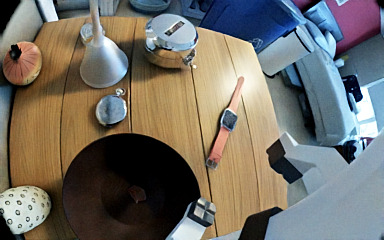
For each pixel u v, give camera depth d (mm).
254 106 334
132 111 213
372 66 1787
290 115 1727
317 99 1568
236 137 288
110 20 225
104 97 187
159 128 226
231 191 254
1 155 84
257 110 336
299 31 1054
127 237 149
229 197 250
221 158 262
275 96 1653
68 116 165
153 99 233
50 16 165
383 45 1307
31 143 125
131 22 246
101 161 161
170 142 229
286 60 1351
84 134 173
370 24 1211
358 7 998
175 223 176
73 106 172
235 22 817
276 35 846
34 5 103
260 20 724
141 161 195
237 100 306
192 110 259
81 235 103
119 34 229
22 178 104
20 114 120
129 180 186
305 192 1575
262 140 320
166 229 172
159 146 178
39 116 140
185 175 188
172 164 192
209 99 281
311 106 1686
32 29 129
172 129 235
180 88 259
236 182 264
